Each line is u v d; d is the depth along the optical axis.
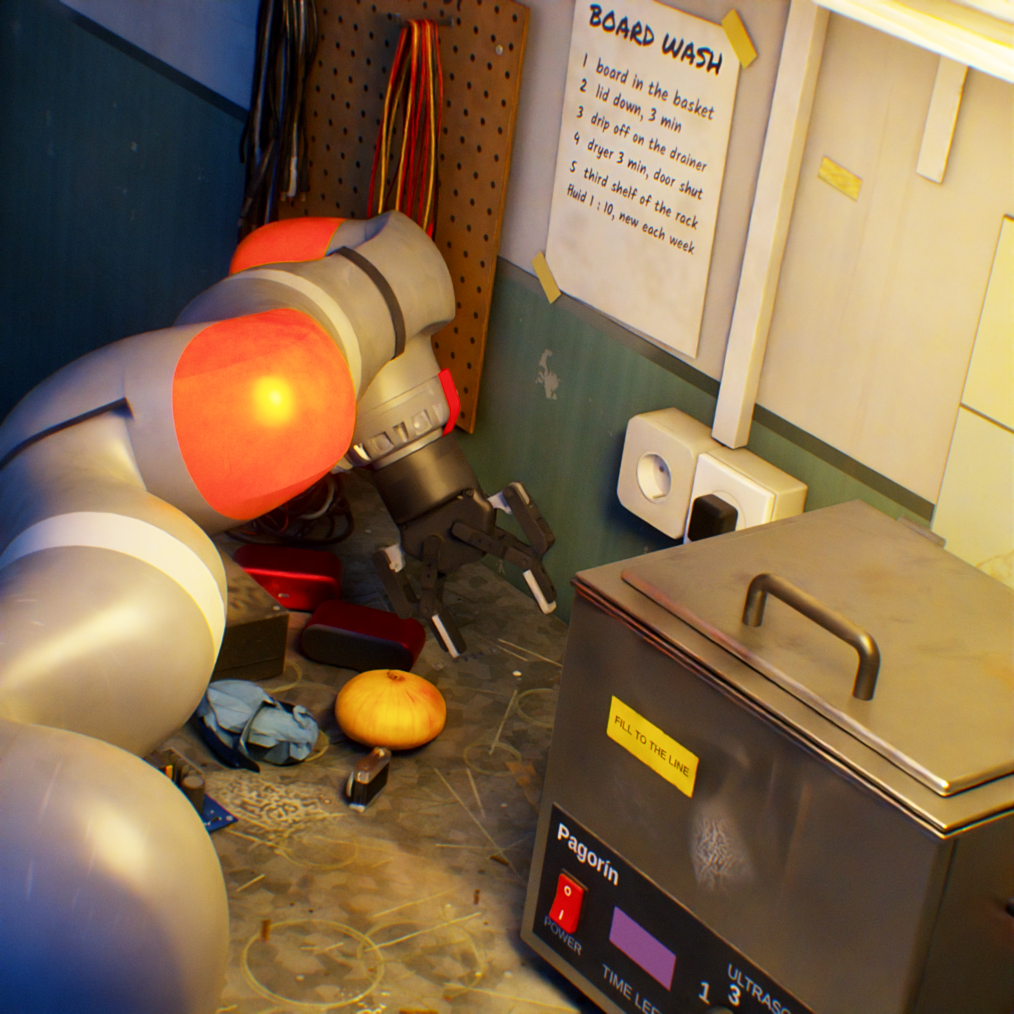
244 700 1.972
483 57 2.172
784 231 1.939
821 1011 1.540
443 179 2.249
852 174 1.878
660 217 2.050
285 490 1.550
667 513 2.048
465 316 2.261
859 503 1.806
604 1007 1.714
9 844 1.172
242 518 1.564
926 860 1.444
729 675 1.552
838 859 1.502
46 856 1.173
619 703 1.639
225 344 1.540
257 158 2.401
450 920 1.819
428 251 1.916
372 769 1.918
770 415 1.993
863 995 1.507
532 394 2.230
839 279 1.908
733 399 2.000
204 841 1.245
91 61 2.732
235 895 1.813
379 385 1.922
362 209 2.357
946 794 1.454
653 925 1.651
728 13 1.945
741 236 1.984
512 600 2.274
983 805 1.454
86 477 1.462
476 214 2.220
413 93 2.186
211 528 1.566
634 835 1.653
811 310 1.938
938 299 1.834
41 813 1.184
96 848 1.183
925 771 1.462
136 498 1.432
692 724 1.585
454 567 1.978
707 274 2.018
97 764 1.221
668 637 1.588
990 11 1.516
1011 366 1.787
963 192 1.797
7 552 1.412
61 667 1.318
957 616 1.643
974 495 1.836
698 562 1.665
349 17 2.316
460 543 1.972
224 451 1.522
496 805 1.964
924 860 1.445
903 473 1.893
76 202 2.817
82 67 2.750
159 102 2.638
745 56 1.939
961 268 1.811
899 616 1.632
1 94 2.907
